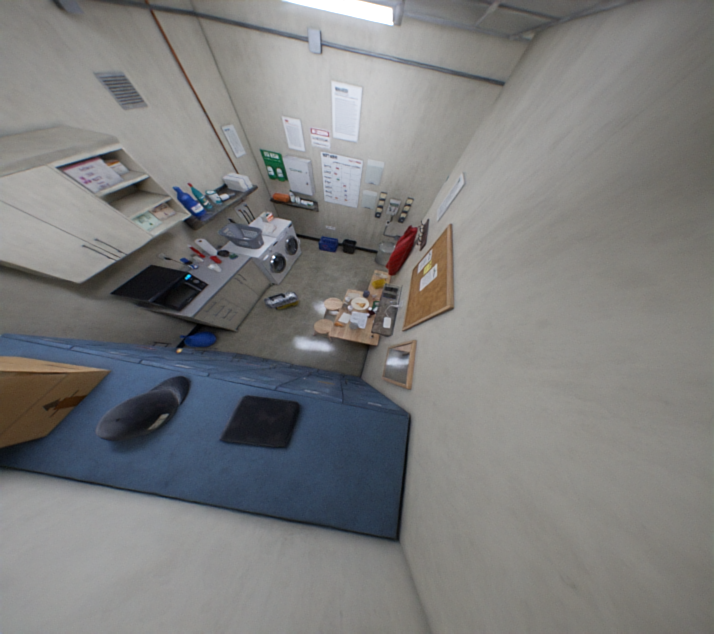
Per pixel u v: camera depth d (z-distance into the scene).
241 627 0.300
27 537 0.359
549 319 0.330
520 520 0.270
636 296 0.236
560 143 0.452
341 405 0.666
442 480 0.439
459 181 1.112
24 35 0.840
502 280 0.479
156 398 0.560
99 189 1.051
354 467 0.575
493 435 0.355
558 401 0.276
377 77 1.478
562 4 0.510
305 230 3.464
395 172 2.151
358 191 2.467
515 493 0.287
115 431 0.485
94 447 0.528
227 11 1.316
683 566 0.154
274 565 0.395
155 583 0.331
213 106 1.672
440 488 0.436
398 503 0.543
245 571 0.374
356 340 1.871
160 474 0.515
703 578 0.146
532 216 0.456
